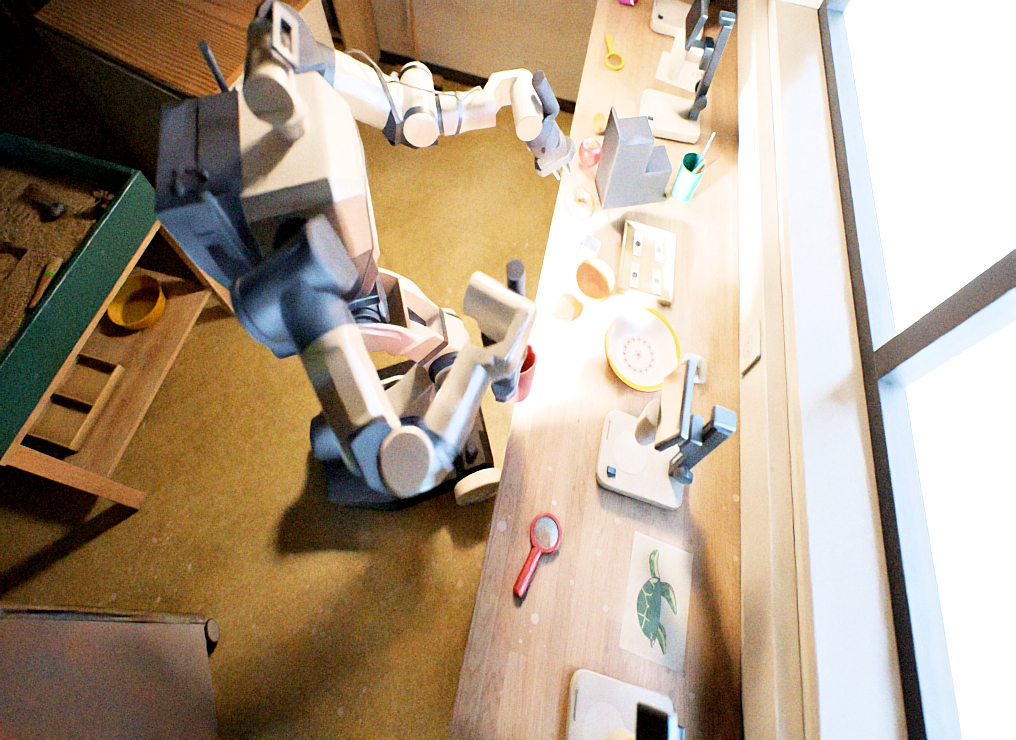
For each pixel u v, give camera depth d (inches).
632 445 42.35
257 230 26.29
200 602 61.79
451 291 83.72
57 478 53.30
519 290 29.26
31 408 49.07
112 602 61.06
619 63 66.04
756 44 56.12
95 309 53.97
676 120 60.16
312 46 31.69
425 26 97.42
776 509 33.90
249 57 23.42
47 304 48.80
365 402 23.89
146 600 61.43
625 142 47.79
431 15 95.30
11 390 46.92
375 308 41.31
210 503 66.72
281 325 24.79
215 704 57.60
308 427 72.09
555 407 44.75
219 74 28.72
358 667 60.21
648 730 25.25
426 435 24.53
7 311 51.22
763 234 44.26
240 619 61.36
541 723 34.73
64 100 94.97
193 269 68.87
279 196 25.92
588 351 47.42
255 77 22.92
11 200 56.93
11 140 57.01
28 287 52.52
